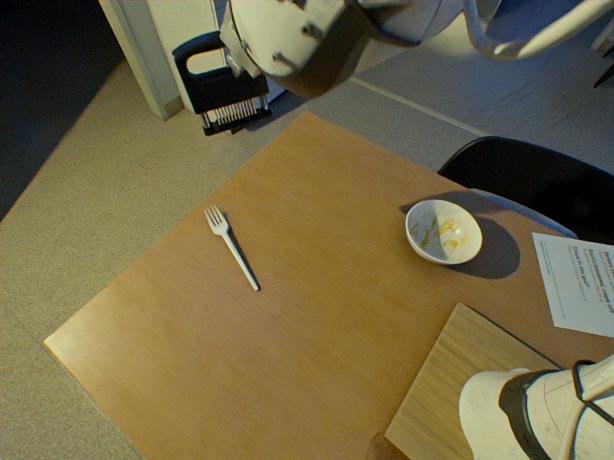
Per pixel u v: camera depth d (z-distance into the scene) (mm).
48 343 526
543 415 331
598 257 641
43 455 1023
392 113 2020
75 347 524
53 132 1850
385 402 491
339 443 461
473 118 2011
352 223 673
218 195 706
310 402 488
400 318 563
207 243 638
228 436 462
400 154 1818
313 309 569
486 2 2651
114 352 521
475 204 709
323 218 678
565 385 319
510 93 2168
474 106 2079
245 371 510
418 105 2068
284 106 2033
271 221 671
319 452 454
